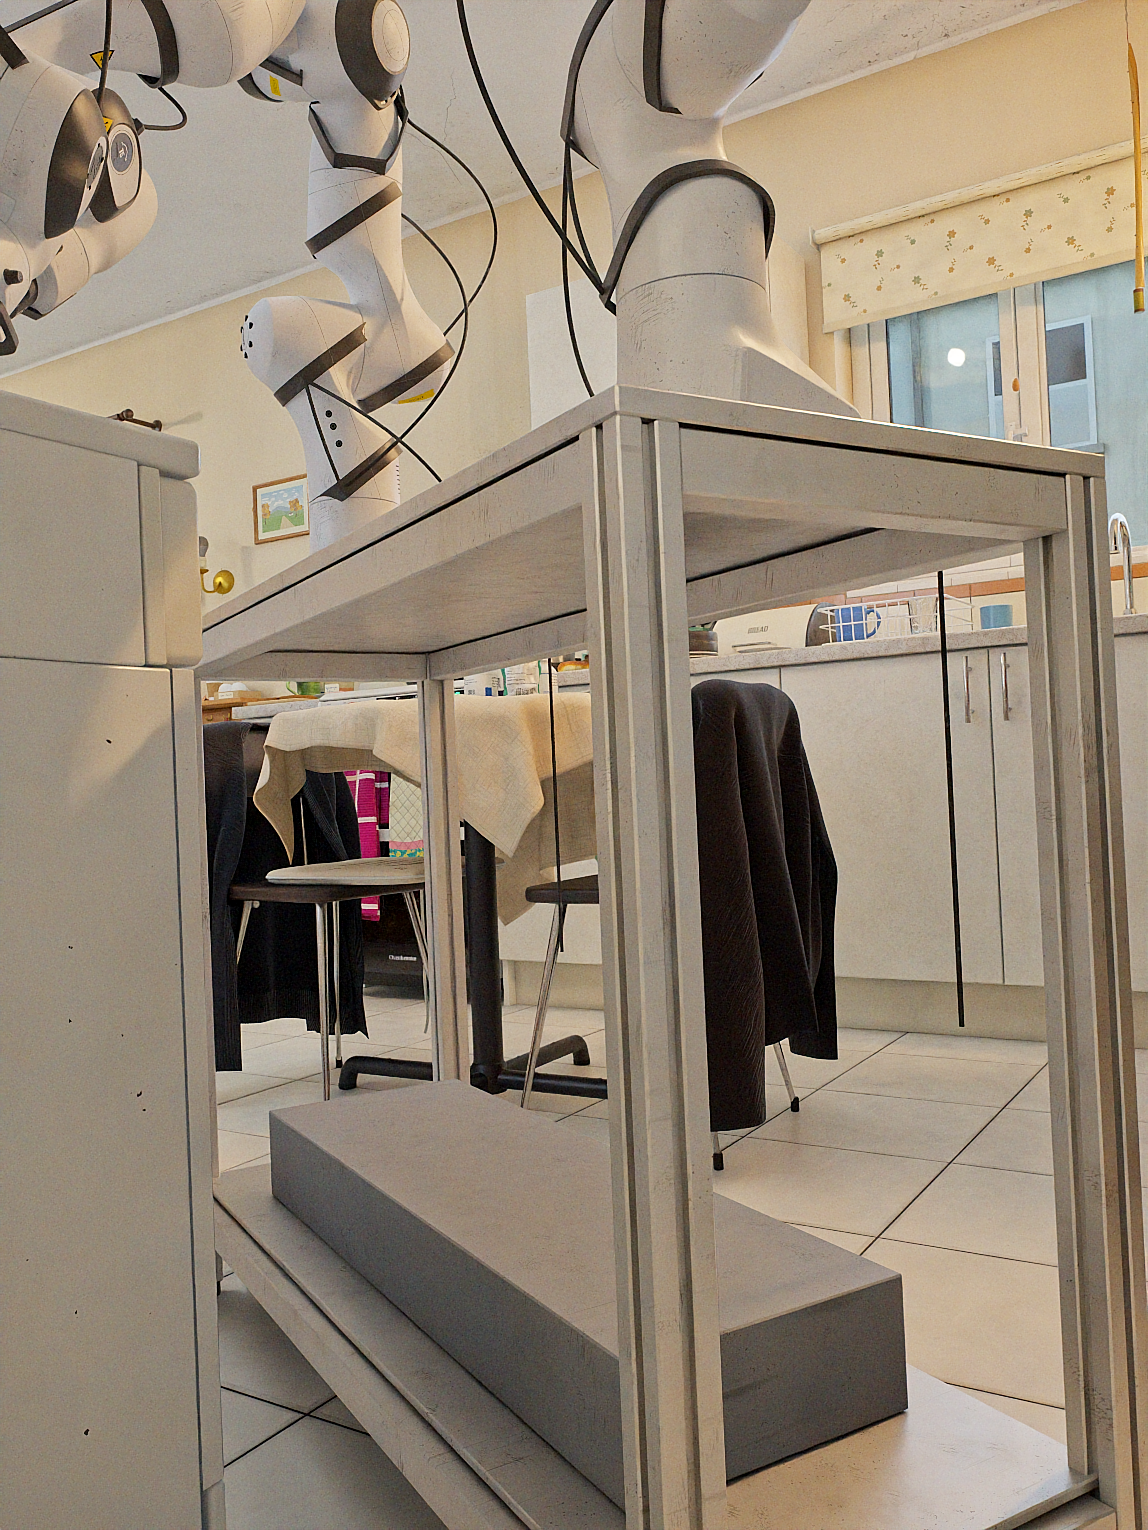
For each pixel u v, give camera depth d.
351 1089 2.615
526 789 2.024
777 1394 0.858
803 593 1.049
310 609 1.075
